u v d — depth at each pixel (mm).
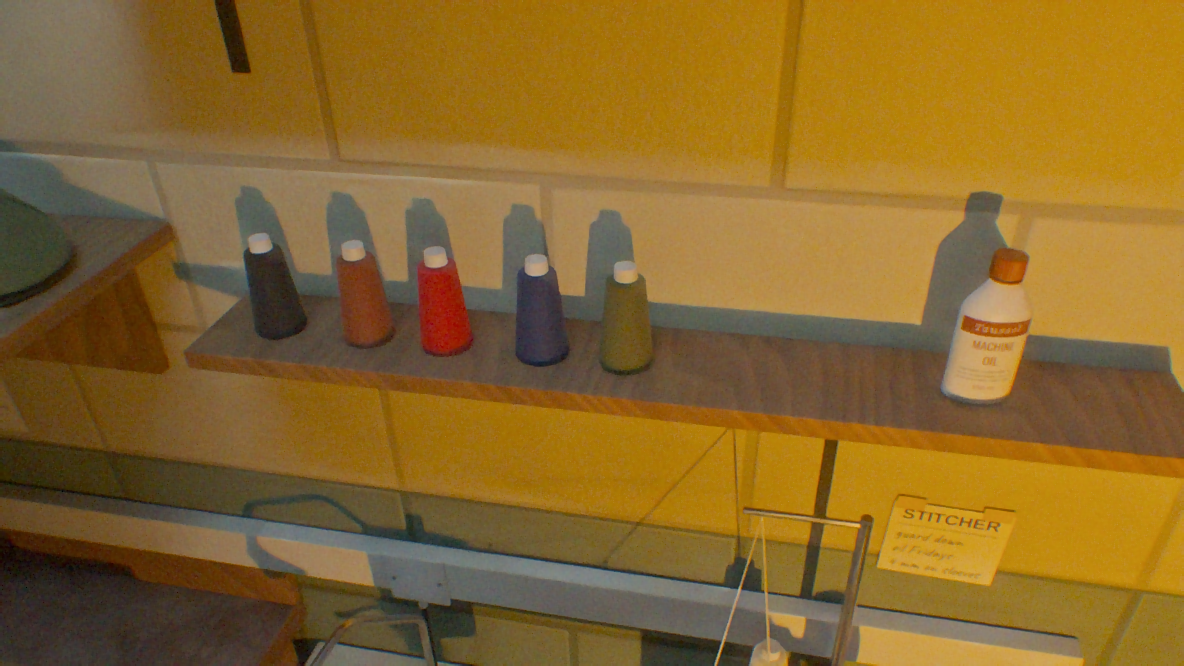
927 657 1090
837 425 797
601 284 930
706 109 802
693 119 810
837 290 876
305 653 1451
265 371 914
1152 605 1013
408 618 1126
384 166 909
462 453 1115
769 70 771
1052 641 1058
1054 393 821
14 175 1017
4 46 925
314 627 1400
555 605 1188
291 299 929
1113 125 736
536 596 1186
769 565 1109
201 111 918
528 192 888
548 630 1278
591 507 1119
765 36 756
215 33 866
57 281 888
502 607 1270
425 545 1219
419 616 1148
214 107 912
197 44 876
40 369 1196
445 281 862
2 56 933
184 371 1138
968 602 1072
